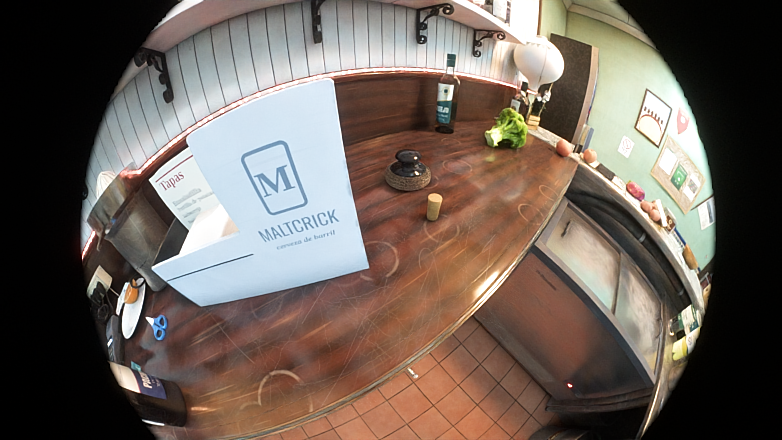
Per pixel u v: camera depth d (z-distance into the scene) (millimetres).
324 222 173
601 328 345
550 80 550
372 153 497
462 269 255
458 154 499
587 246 551
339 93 411
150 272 152
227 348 158
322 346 184
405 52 426
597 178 541
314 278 234
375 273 253
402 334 198
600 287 419
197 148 74
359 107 475
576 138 942
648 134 479
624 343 244
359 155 491
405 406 795
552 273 510
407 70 467
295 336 189
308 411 129
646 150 577
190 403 74
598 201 598
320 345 185
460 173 426
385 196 364
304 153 119
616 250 519
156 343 106
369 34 333
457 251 276
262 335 183
